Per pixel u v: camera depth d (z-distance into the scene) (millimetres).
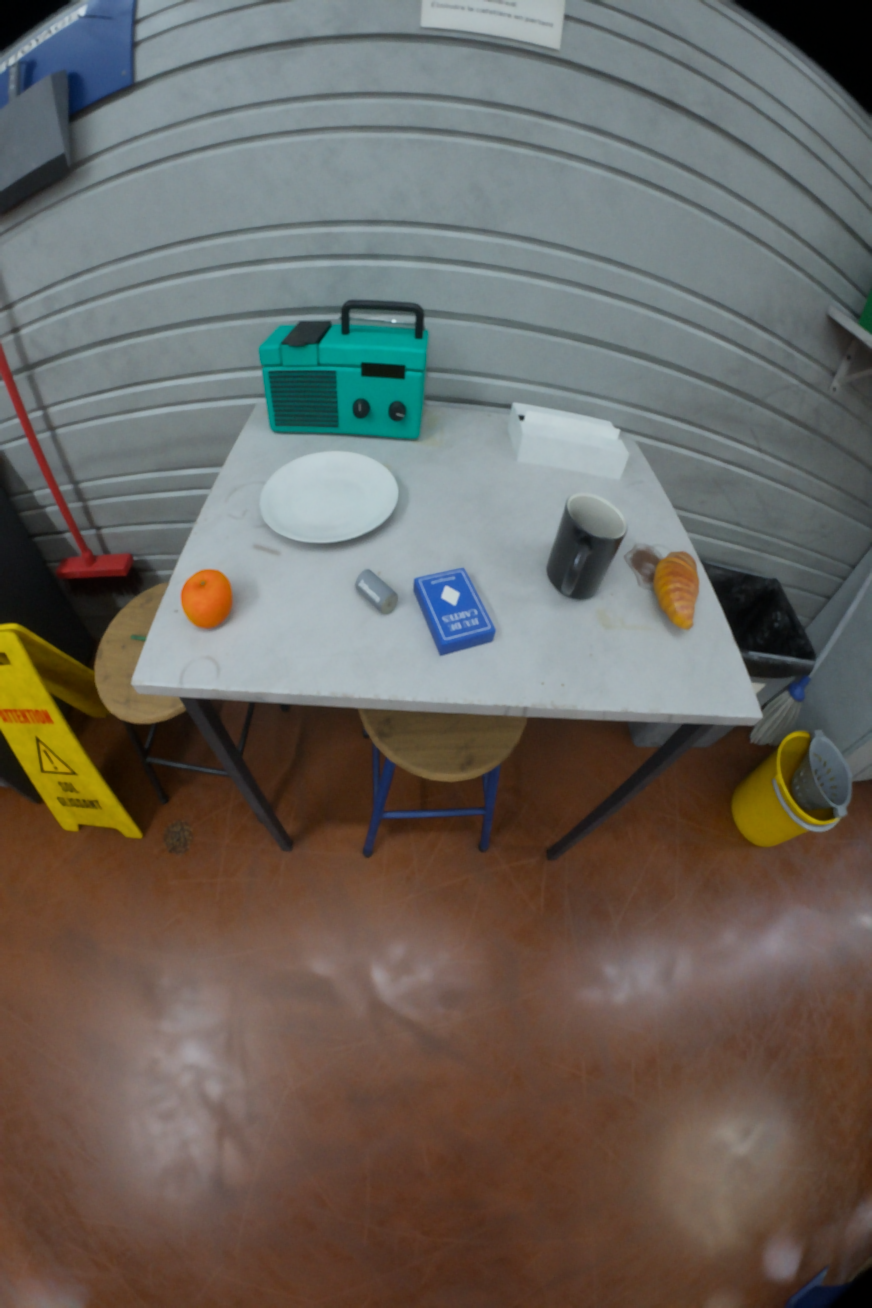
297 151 420
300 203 491
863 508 776
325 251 559
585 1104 789
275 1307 487
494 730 751
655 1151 704
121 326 614
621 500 652
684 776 1232
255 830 1105
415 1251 606
